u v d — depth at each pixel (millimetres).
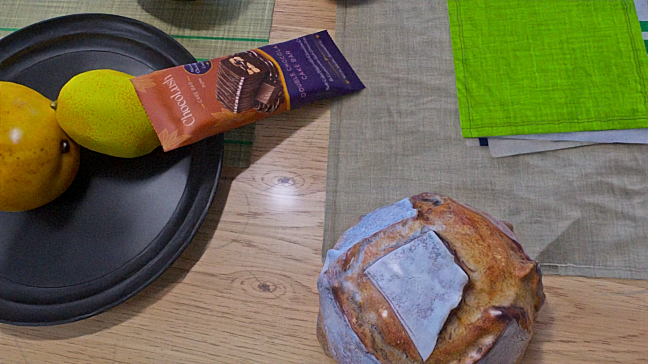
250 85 476
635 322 435
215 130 455
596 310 441
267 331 458
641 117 484
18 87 466
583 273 450
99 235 488
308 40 522
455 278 376
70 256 485
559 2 528
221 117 452
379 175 492
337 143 505
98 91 441
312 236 480
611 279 447
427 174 488
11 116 439
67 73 543
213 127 452
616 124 484
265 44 545
